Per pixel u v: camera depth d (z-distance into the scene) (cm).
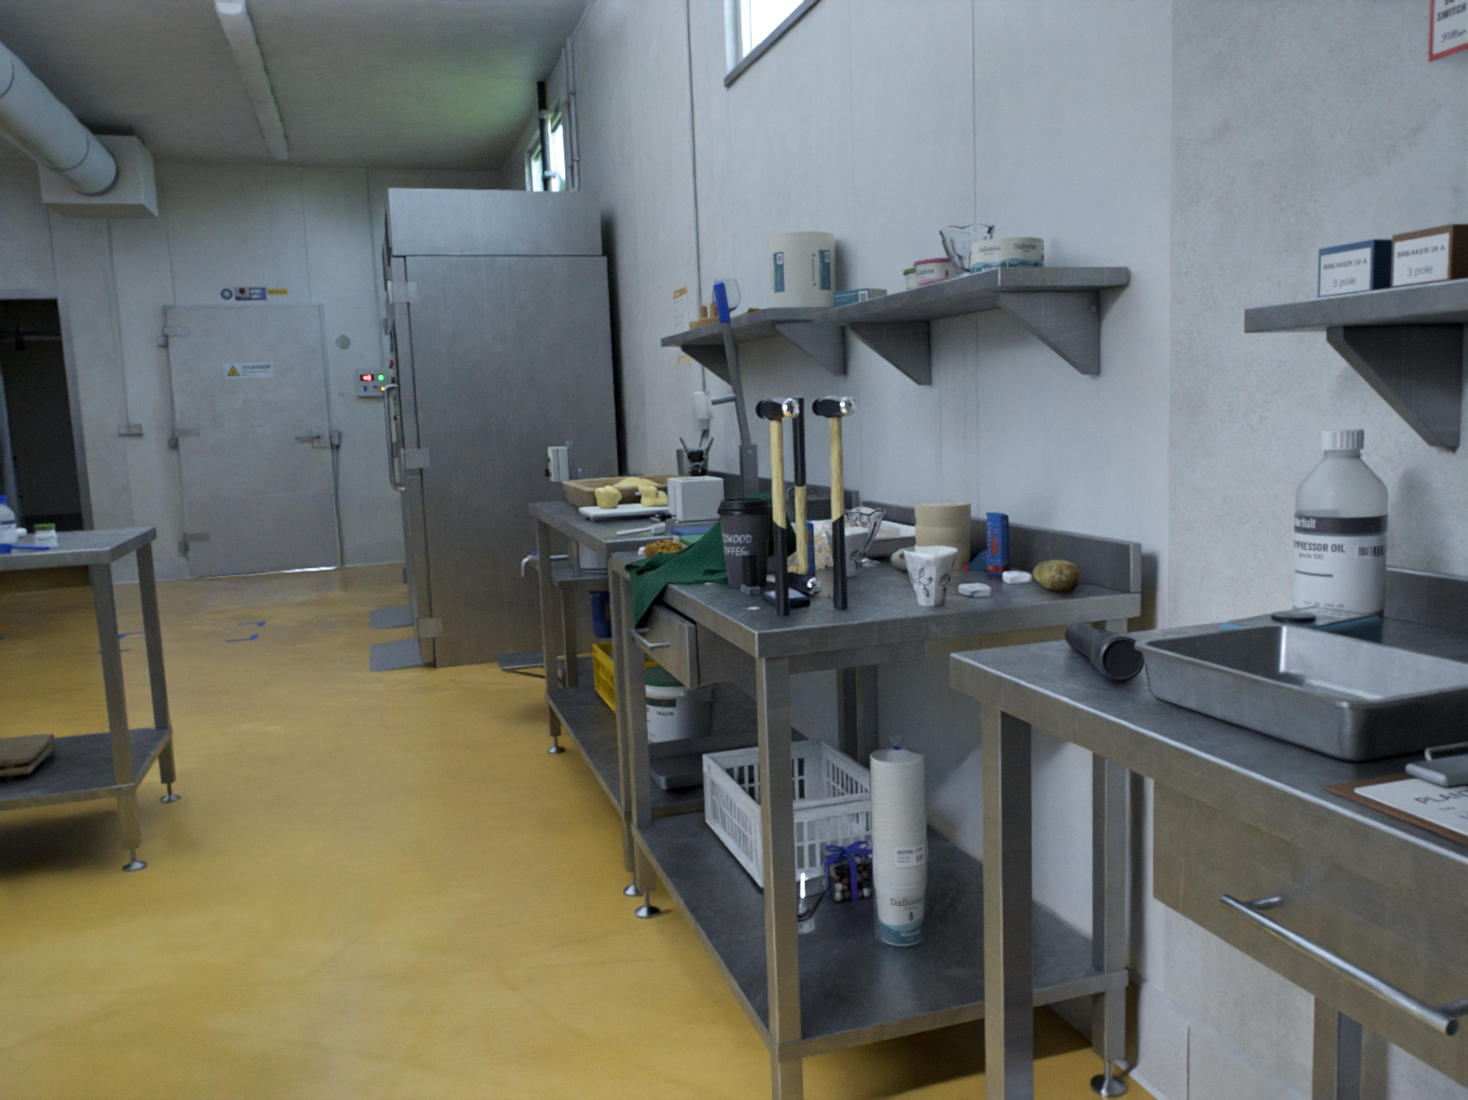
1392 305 113.6
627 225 525.9
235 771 393.9
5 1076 211.8
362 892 288.2
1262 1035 170.3
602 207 575.6
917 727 274.7
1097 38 189.3
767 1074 202.7
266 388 902.4
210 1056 215.7
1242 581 167.0
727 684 397.9
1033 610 175.8
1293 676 107.5
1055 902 222.0
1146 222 181.1
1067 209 200.9
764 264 352.8
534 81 696.1
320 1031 223.0
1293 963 84.4
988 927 127.3
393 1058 212.6
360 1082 205.3
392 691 501.2
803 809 228.2
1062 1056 204.5
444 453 533.7
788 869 169.7
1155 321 180.9
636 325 524.1
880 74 266.7
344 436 934.0
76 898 291.6
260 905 282.8
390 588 810.0
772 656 163.6
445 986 238.7
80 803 366.5
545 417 546.0
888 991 186.6
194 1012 232.3
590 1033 218.4
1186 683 98.6
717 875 235.7
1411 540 139.1
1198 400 172.9
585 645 564.3
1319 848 77.1
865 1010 181.1
